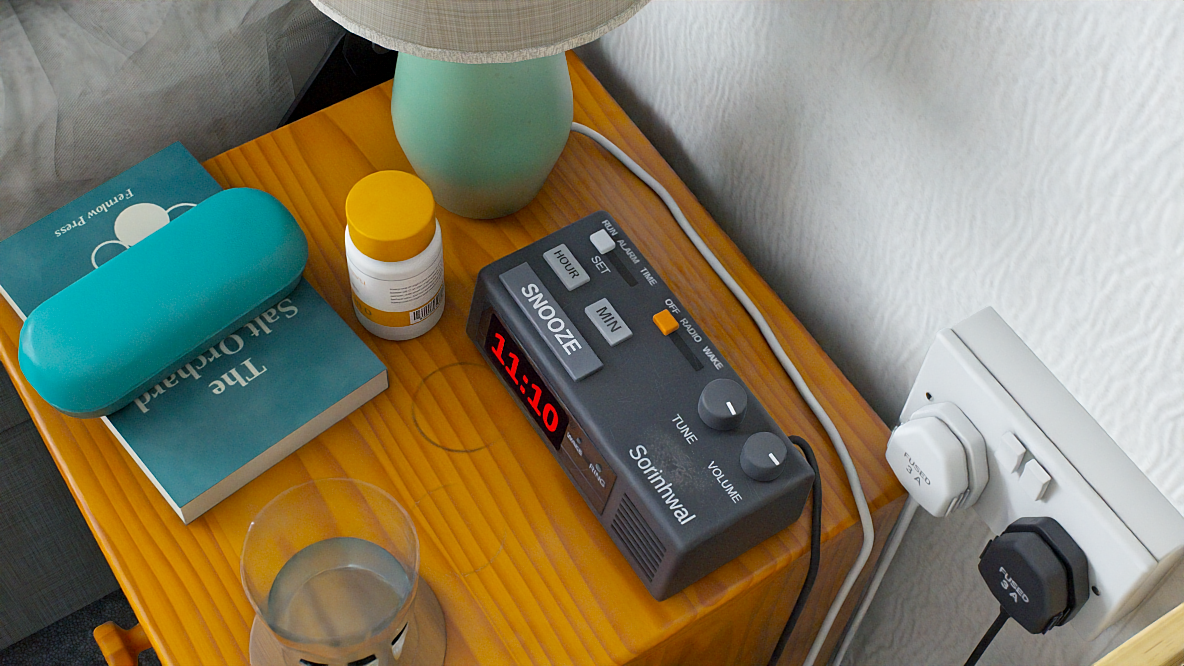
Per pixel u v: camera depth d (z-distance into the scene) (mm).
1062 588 729
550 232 913
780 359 870
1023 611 751
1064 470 717
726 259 909
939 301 804
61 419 833
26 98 915
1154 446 704
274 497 815
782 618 910
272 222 832
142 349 790
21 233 871
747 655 930
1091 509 708
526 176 866
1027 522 745
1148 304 664
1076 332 716
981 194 731
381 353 864
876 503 831
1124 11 599
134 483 815
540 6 692
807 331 888
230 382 827
